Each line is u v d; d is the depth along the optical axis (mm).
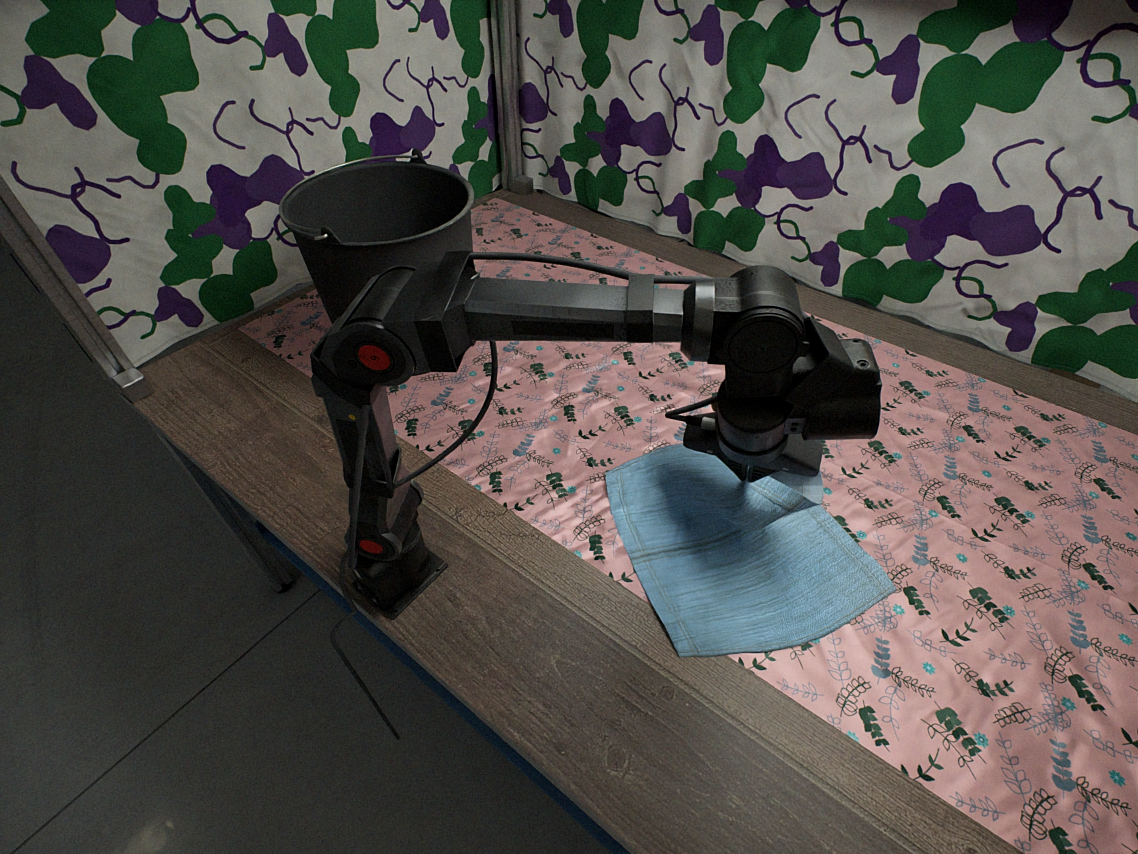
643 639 676
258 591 1483
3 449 1810
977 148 921
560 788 585
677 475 765
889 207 1052
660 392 980
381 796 1170
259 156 1022
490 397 527
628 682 642
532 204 1481
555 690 634
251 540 1325
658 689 637
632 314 379
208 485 1156
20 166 777
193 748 1226
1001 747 600
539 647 668
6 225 752
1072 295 953
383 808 1155
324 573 731
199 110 918
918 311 1137
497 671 648
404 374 423
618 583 727
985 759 592
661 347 1067
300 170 1084
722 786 572
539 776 996
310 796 1168
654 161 1297
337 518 790
